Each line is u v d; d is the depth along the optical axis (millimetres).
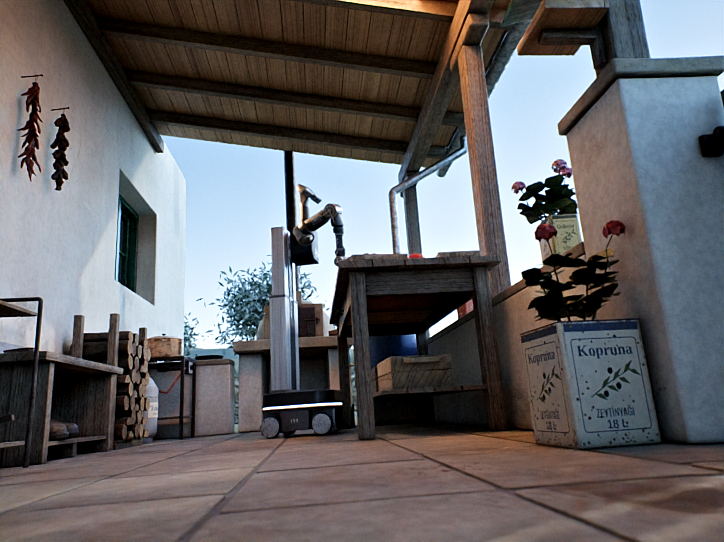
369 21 3524
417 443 1842
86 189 3523
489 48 3681
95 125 3720
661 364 1353
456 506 682
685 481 776
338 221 3059
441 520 606
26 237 2746
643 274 1411
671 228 1395
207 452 2157
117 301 3996
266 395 2984
